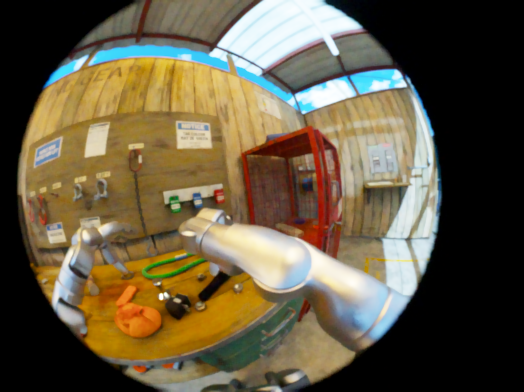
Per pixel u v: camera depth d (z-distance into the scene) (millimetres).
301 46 719
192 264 486
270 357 272
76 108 257
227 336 156
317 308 56
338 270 64
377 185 859
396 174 660
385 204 883
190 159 723
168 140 647
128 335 88
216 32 677
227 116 926
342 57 569
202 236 151
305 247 99
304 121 1931
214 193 769
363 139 1099
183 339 136
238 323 195
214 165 811
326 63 895
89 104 325
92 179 397
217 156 825
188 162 716
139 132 548
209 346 124
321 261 83
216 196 760
